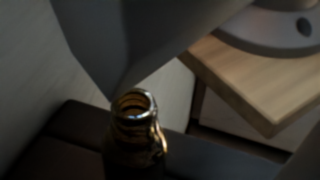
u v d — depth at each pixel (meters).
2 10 0.140
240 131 1.112
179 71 0.661
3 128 0.163
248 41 0.214
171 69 0.568
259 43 0.212
